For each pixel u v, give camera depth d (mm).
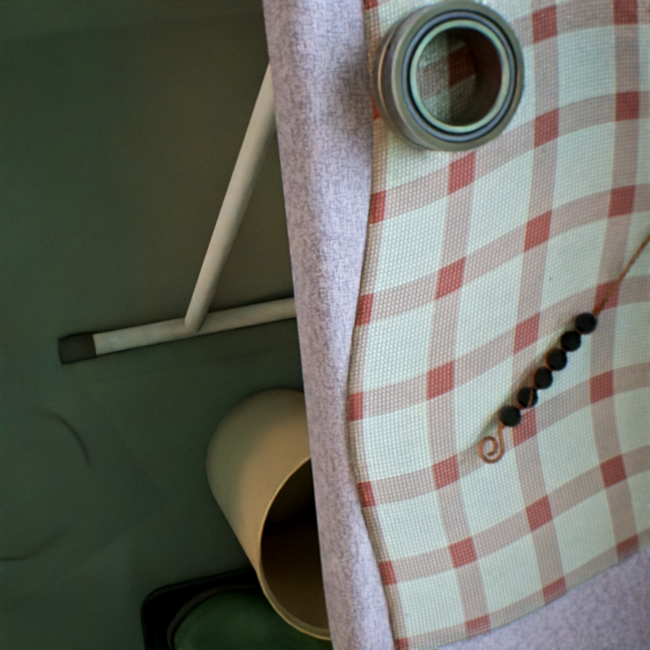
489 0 343
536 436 385
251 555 1105
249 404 1279
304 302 364
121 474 1294
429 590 389
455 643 399
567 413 386
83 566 1309
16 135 1174
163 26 1185
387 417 369
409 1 337
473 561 391
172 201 1233
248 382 1306
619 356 386
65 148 1190
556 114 358
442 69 345
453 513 383
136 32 1179
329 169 345
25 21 1149
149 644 1348
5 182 1183
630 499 401
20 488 1267
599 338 382
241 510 1133
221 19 1198
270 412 1219
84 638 1332
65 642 1327
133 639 1348
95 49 1173
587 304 377
